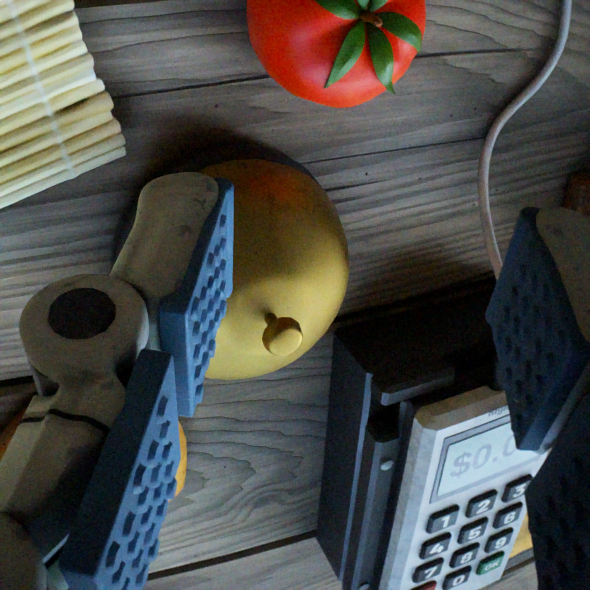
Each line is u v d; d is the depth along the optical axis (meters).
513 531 0.267
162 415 0.062
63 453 0.056
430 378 0.231
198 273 0.078
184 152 0.224
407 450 0.241
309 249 0.198
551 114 0.265
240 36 0.215
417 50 0.189
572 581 0.053
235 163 0.207
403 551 0.250
